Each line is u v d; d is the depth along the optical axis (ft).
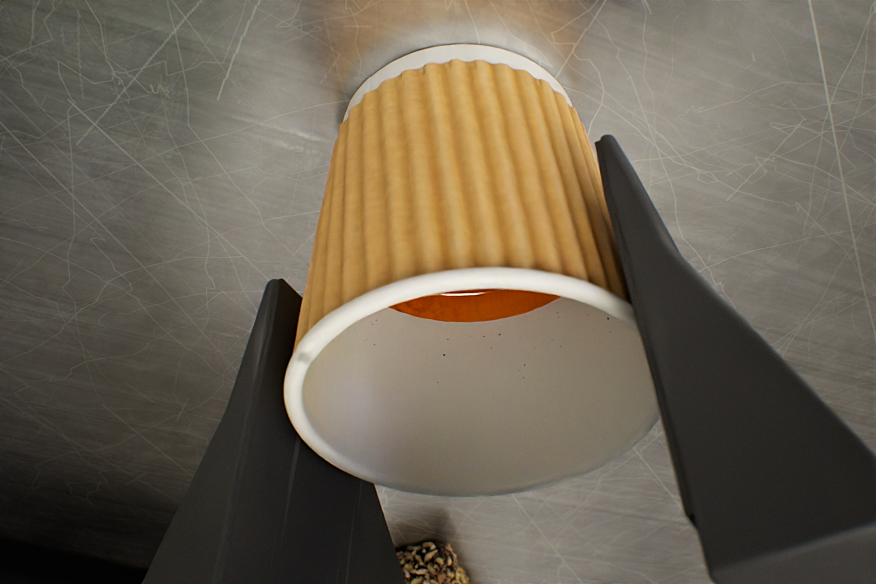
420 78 0.586
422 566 1.089
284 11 0.588
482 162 0.521
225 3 0.582
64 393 0.878
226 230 0.727
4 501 1.027
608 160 0.507
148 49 0.605
